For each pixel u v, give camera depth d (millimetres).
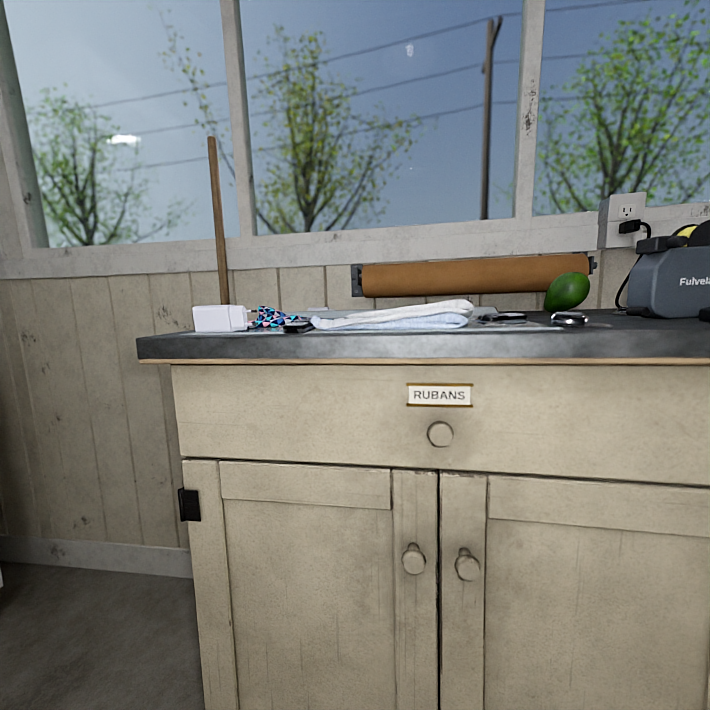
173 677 880
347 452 459
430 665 487
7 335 1160
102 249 1107
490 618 468
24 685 885
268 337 421
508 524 444
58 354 1138
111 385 1123
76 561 1252
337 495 472
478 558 451
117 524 1206
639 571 426
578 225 872
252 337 424
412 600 476
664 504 403
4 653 967
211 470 499
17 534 1287
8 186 1127
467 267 782
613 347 358
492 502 437
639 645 440
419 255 893
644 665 443
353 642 511
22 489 1251
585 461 410
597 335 359
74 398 1155
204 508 511
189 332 516
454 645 476
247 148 994
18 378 1179
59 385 1157
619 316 555
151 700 834
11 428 1217
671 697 443
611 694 456
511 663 473
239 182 999
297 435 468
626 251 821
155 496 1162
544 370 401
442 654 481
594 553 431
